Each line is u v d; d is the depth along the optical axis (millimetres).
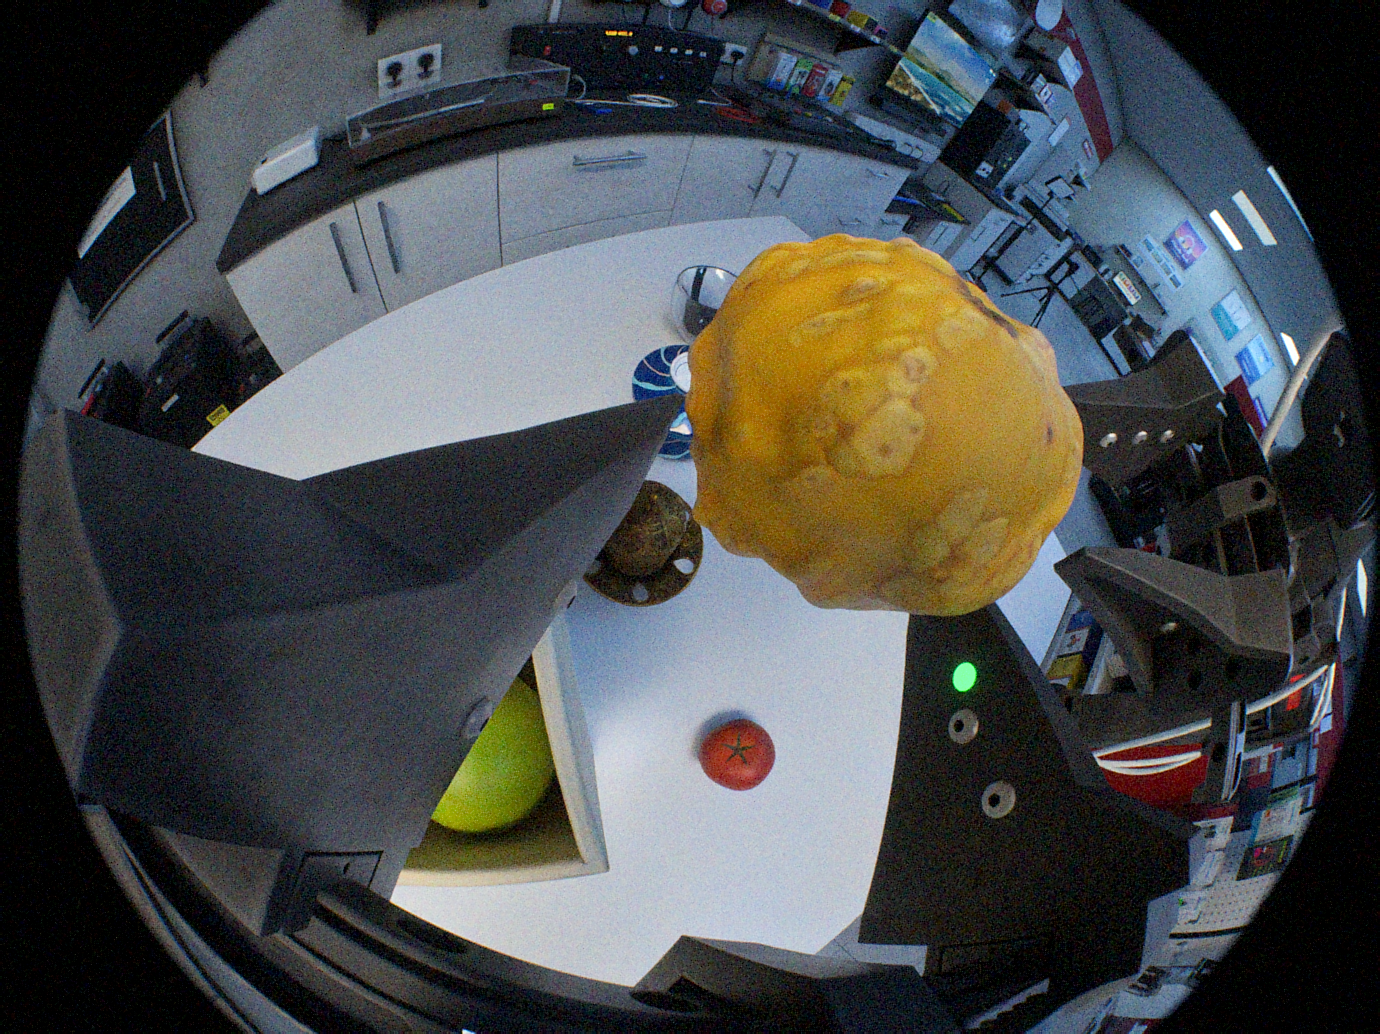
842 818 357
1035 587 544
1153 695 68
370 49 261
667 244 589
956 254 2169
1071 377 2729
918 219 1793
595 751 331
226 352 589
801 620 422
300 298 476
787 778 361
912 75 948
